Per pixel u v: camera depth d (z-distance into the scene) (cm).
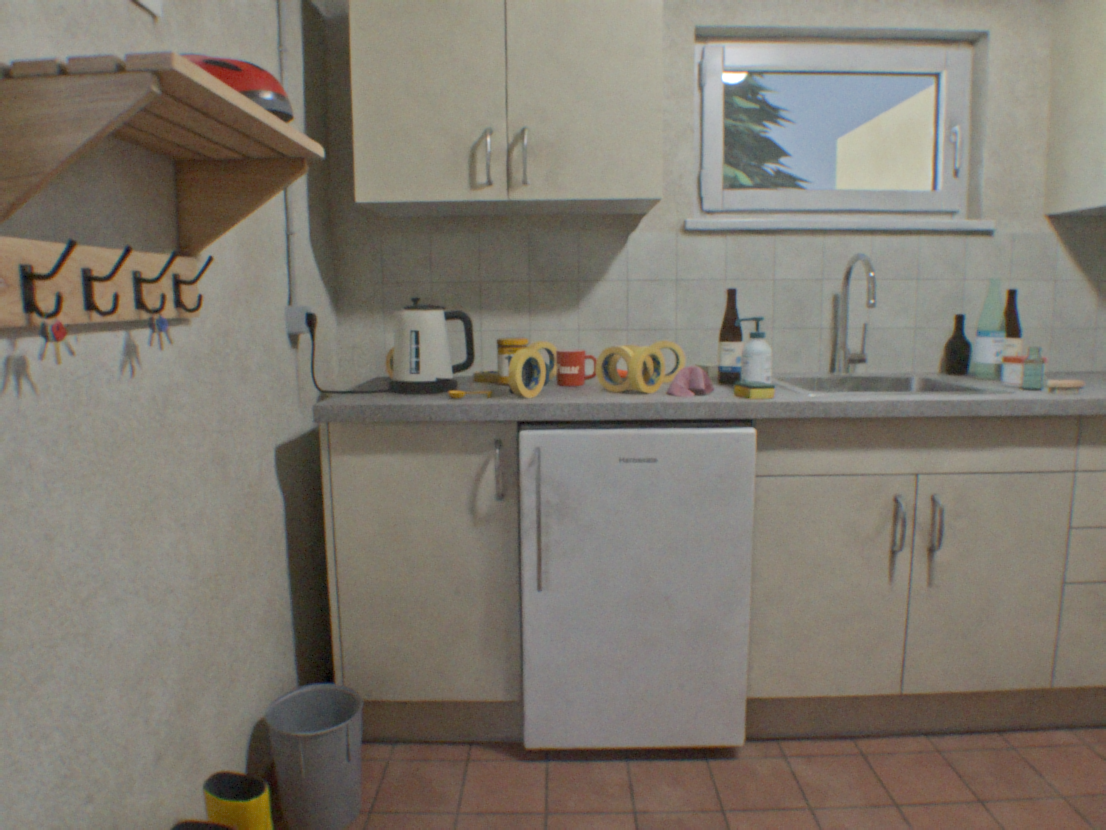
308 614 200.7
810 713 191.6
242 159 130.0
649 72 187.3
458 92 188.3
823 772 177.4
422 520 178.2
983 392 178.5
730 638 177.7
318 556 210.1
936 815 160.3
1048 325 228.2
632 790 172.5
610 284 227.5
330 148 222.5
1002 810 160.7
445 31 186.2
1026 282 226.4
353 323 229.8
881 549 178.6
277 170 130.2
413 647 182.8
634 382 183.2
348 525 178.5
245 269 161.8
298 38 194.3
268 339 175.0
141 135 109.3
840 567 179.3
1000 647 182.0
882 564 179.1
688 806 166.4
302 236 198.9
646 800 168.8
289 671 185.3
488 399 177.1
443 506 177.7
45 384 96.4
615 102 188.4
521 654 185.0
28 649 91.9
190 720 133.9
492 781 176.4
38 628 93.9
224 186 130.7
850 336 229.2
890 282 226.8
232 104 94.0
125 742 112.8
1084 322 228.0
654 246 225.8
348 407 170.5
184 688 132.1
